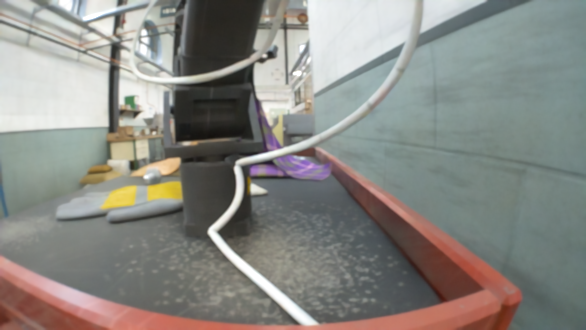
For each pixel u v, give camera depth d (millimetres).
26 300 62
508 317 55
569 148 149
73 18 2319
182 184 195
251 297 117
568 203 150
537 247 192
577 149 137
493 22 240
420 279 118
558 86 155
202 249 170
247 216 206
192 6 131
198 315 100
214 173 183
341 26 939
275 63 12751
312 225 214
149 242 176
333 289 121
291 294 119
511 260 236
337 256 157
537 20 159
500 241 265
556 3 120
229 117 205
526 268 204
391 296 108
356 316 98
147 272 133
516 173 243
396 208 174
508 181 259
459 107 364
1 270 63
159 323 64
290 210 256
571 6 100
